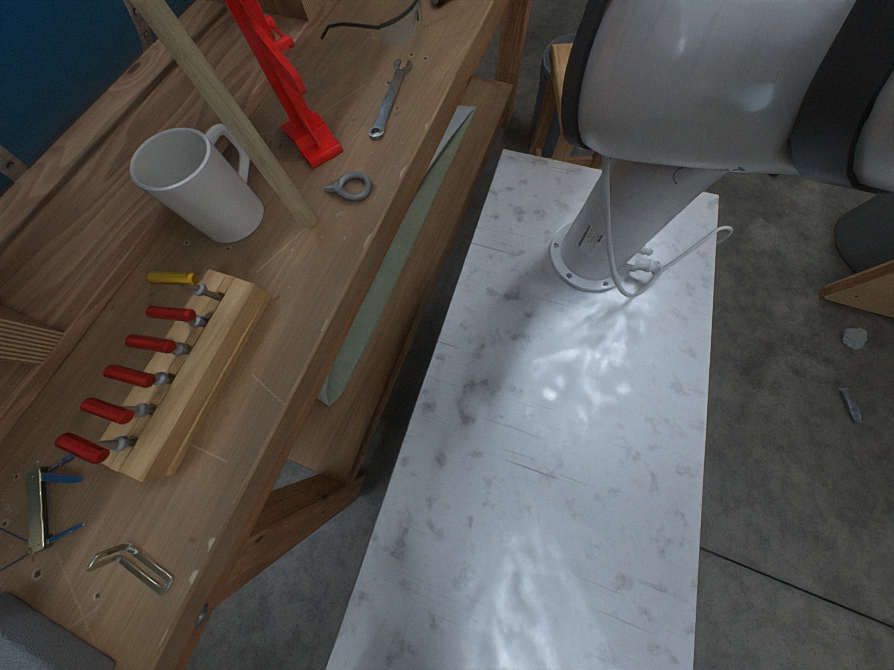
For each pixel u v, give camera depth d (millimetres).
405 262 1098
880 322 1175
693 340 443
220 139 434
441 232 1133
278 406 323
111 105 461
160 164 339
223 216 352
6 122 319
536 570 363
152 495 300
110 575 280
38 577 282
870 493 997
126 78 480
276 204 410
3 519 299
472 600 356
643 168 300
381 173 420
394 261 1080
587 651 337
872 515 977
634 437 405
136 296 373
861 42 106
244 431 316
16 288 363
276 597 973
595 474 393
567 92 221
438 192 1193
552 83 934
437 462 405
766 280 1250
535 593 356
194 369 303
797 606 912
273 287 370
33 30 306
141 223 387
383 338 1009
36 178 420
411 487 397
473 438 413
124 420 252
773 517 987
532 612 350
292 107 393
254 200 384
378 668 340
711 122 142
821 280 1240
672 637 338
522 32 1193
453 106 604
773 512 991
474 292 482
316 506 706
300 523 647
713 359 1156
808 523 978
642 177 300
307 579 985
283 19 513
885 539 956
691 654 333
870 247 1174
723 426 1080
